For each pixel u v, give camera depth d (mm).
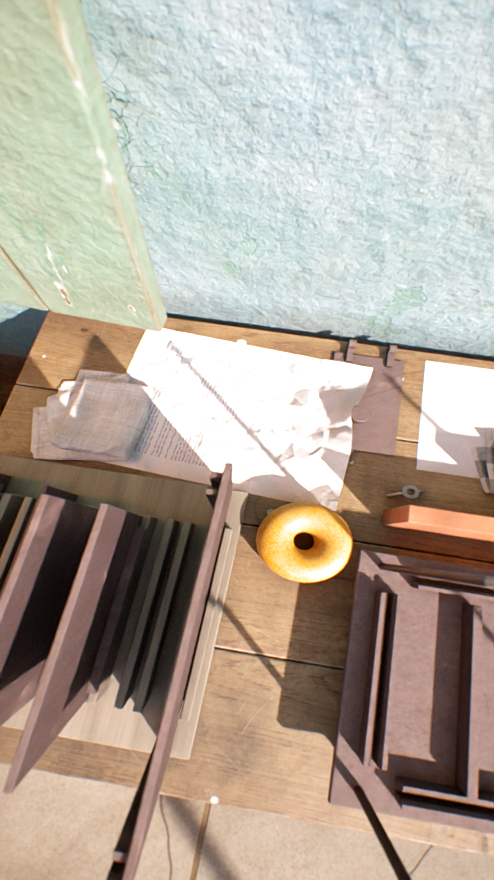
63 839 926
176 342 543
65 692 290
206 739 397
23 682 321
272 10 240
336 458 487
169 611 397
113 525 311
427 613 398
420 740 363
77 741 396
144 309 372
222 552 406
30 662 325
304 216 383
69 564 361
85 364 532
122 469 486
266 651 423
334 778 354
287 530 426
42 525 286
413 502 476
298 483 481
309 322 554
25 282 372
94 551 277
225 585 433
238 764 391
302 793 384
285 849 924
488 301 457
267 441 498
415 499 477
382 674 377
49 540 305
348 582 446
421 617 397
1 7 165
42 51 178
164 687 401
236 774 388
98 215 268
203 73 279
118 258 308
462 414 513
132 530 386
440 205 349
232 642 425
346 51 254
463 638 386
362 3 231
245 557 454
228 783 386
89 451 471
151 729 389
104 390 502
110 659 382
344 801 348
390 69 260
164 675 405
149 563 439
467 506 475
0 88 198
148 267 329
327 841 929
